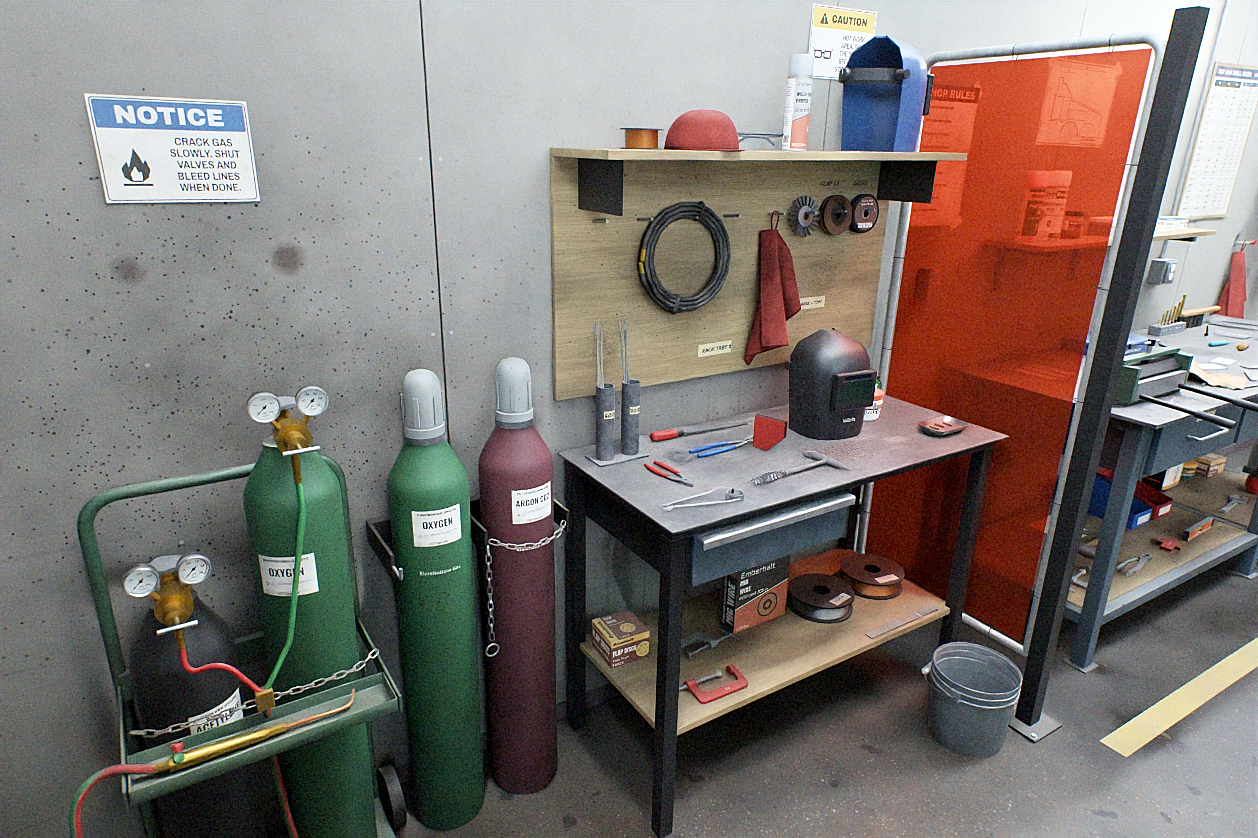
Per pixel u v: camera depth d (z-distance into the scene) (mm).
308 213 1620
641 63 1919
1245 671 2711
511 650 1974
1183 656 2781
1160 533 3239
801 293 2403
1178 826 2089
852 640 2309
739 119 2120
